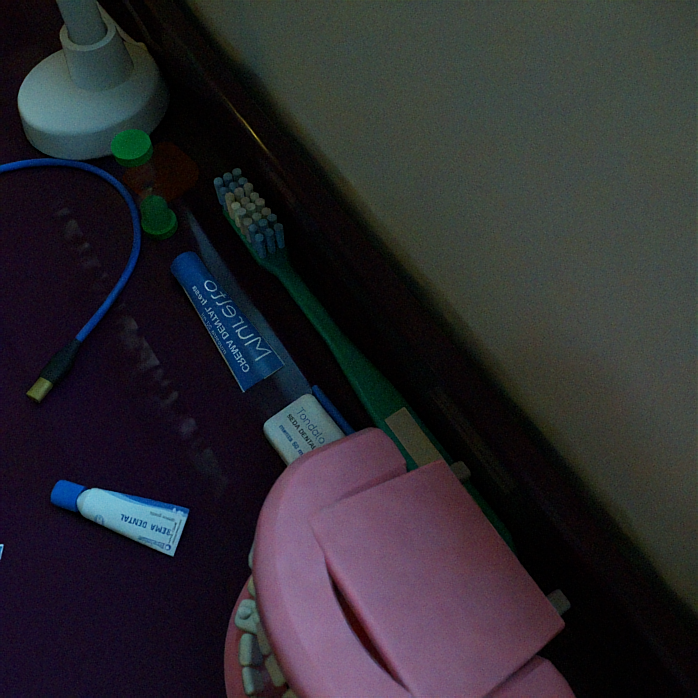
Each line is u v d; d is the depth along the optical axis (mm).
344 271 464
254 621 375
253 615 377
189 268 501
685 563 349
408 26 326
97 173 564
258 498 447
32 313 509
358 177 460
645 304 280
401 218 434
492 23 276
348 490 323
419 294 468
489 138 315
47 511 443
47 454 460
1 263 529
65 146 561
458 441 436
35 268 527
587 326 321
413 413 462
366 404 466
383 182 431
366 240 453
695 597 356
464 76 308
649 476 338
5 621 413
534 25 257
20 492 449
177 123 594
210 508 444
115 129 561
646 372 300
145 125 577
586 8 233
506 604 319
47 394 480
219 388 482
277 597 271
